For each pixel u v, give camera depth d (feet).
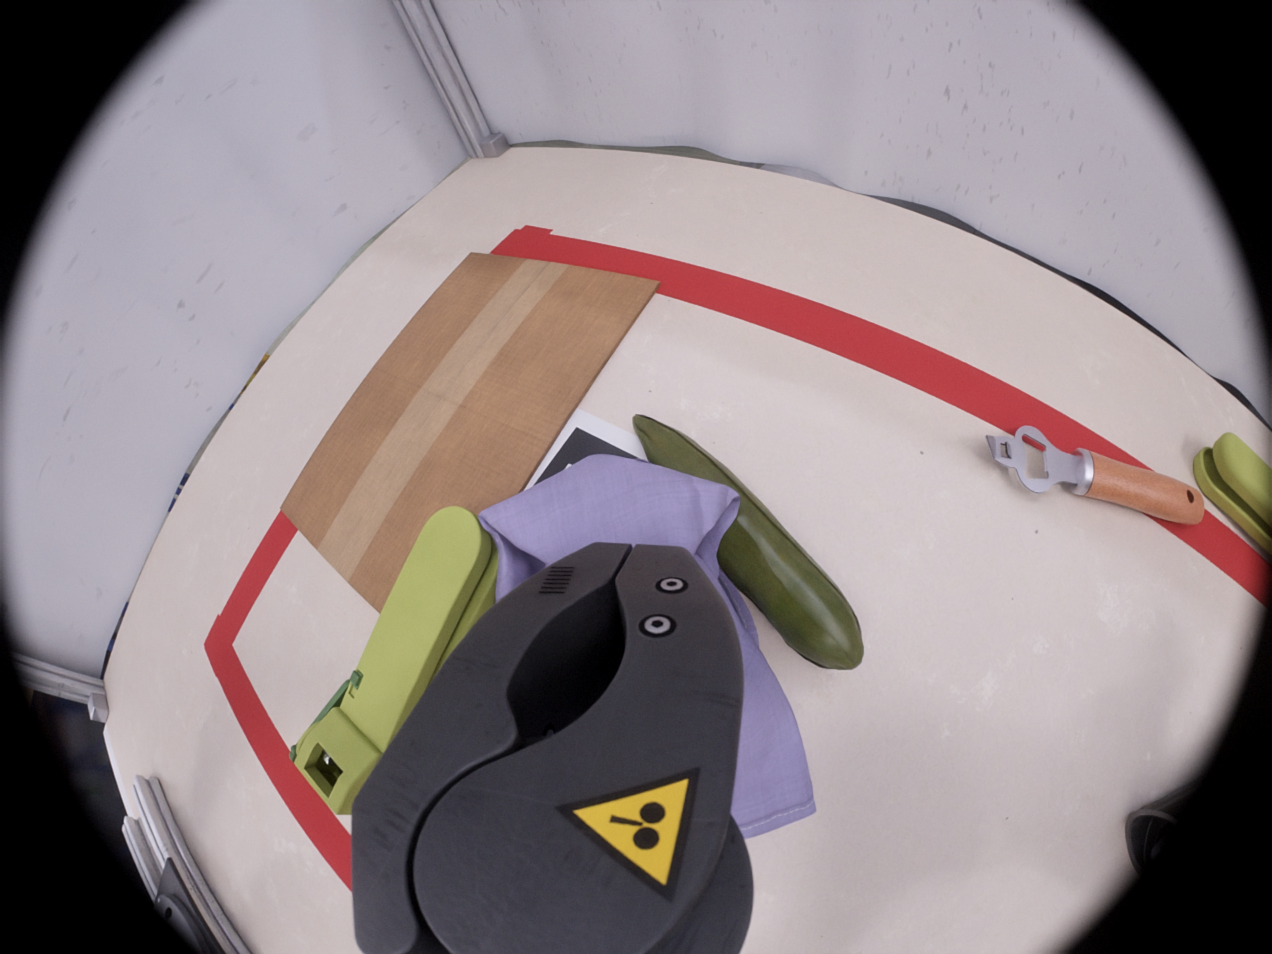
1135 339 0.726
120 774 0.786
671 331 1.018
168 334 1.071
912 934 0.401
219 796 0.720
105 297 0.787
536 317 1.117
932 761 0.542
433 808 0.196
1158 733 0.387
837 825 0.537
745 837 0.557
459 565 0.700
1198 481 0.531
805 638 0.580
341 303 1.466
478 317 1.174
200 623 0.981
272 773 0.737
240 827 0.675
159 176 0.776
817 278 1.004
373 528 0.949
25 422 0.615
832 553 0.735
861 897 0.465
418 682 0.653
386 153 1.465
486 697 0.269
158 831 0.591
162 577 1.123
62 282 0.610
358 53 1.094
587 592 0.375
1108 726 0.447
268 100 0.959
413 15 1.076
